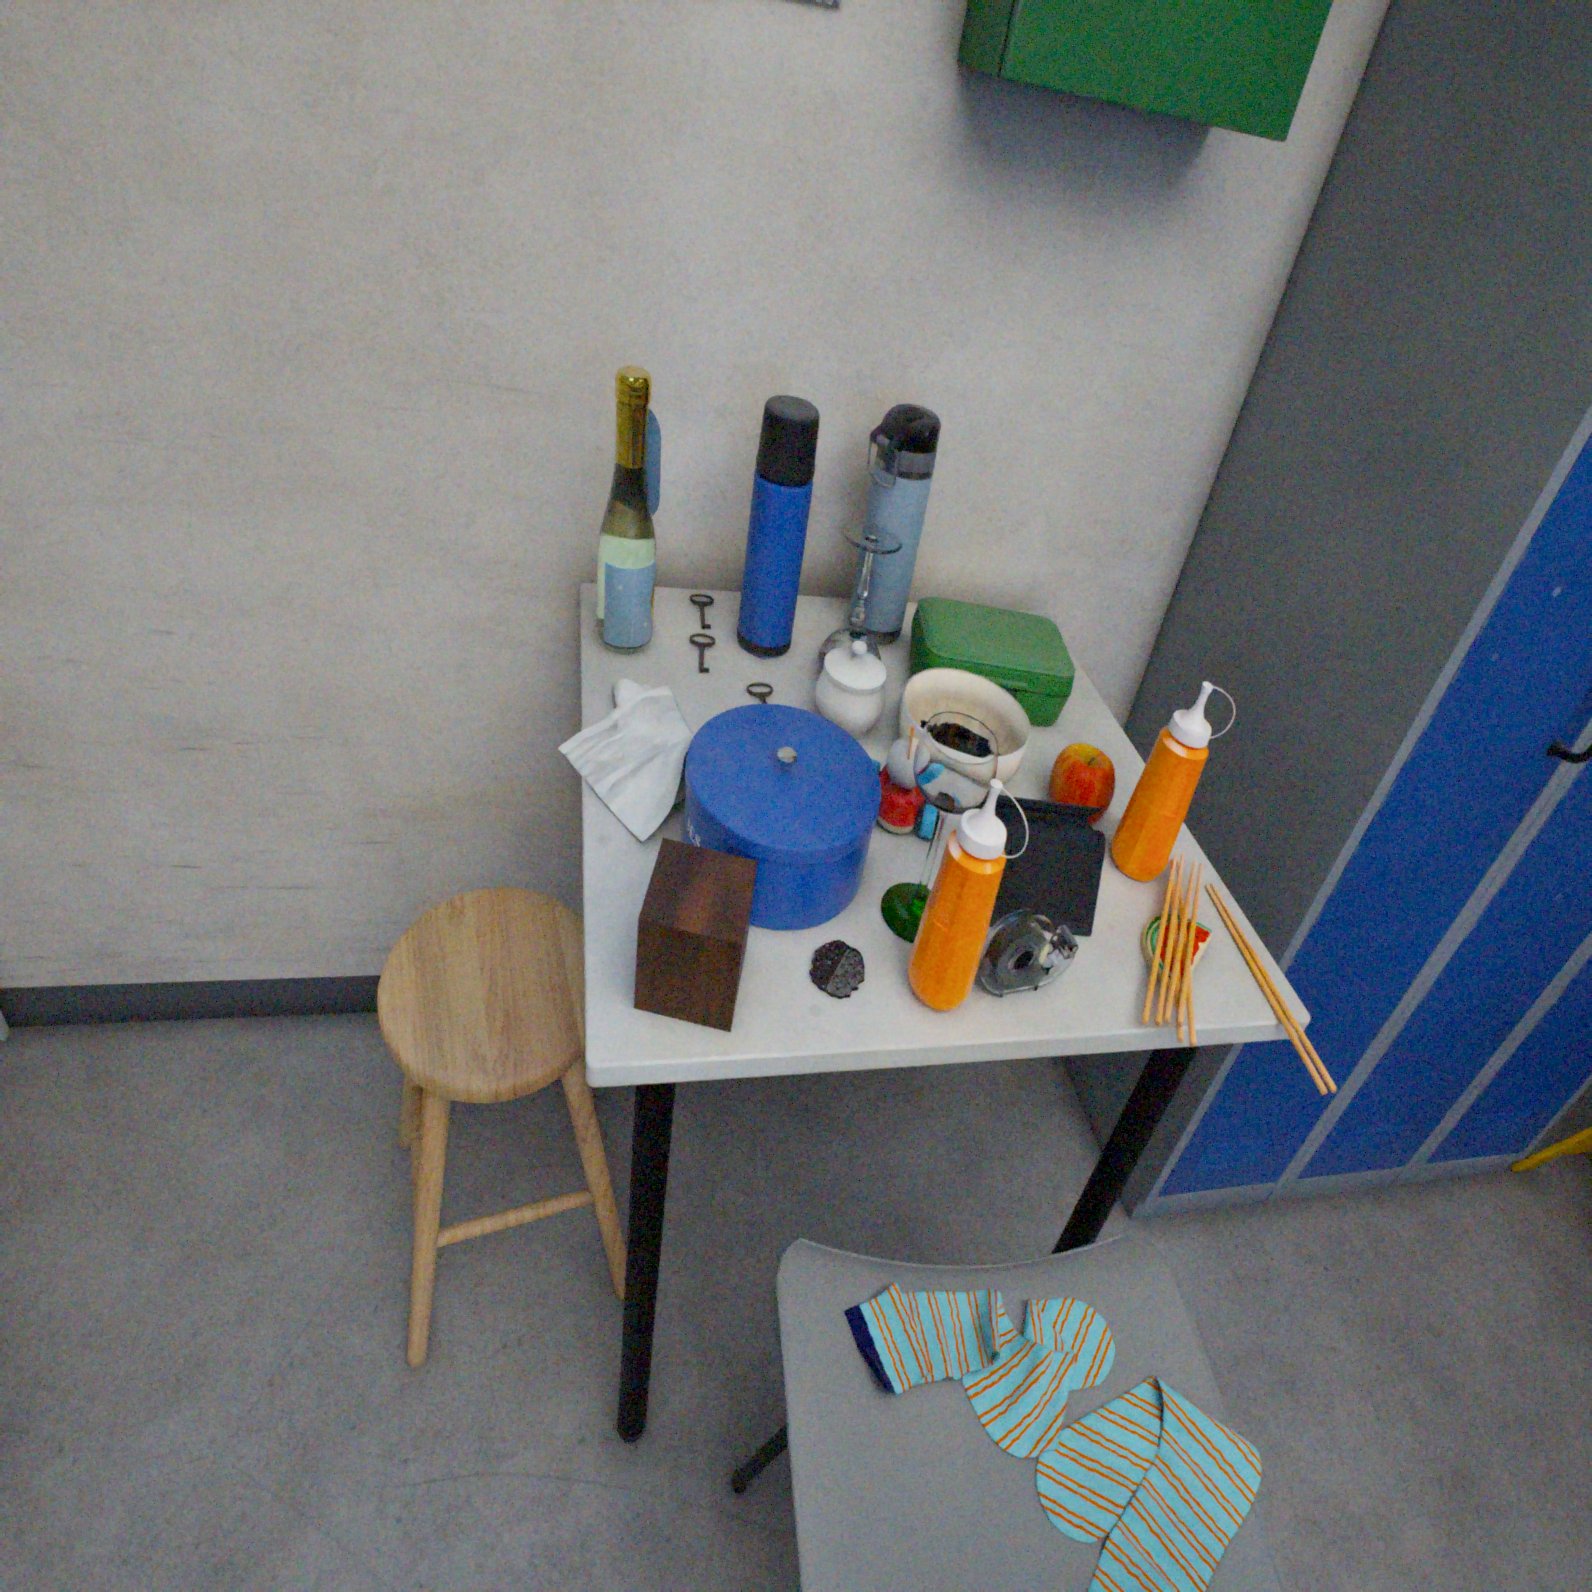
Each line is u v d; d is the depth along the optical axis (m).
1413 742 1.078
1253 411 1.312
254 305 1.032
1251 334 1.280
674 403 1.182
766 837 0.825
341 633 1.259
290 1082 1.527
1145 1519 0.843
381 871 1.486
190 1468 1.144
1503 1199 1.776
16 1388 1.169
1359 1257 1.635
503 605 1.284
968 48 1.004
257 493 1.140
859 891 0.933
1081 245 1.173
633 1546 1.168
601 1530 1.174
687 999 0.772
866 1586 0.775
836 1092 1.697
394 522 1.193
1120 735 1.223
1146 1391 0.922
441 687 1.333
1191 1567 0.821
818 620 1.299
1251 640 1.318
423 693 1.332
